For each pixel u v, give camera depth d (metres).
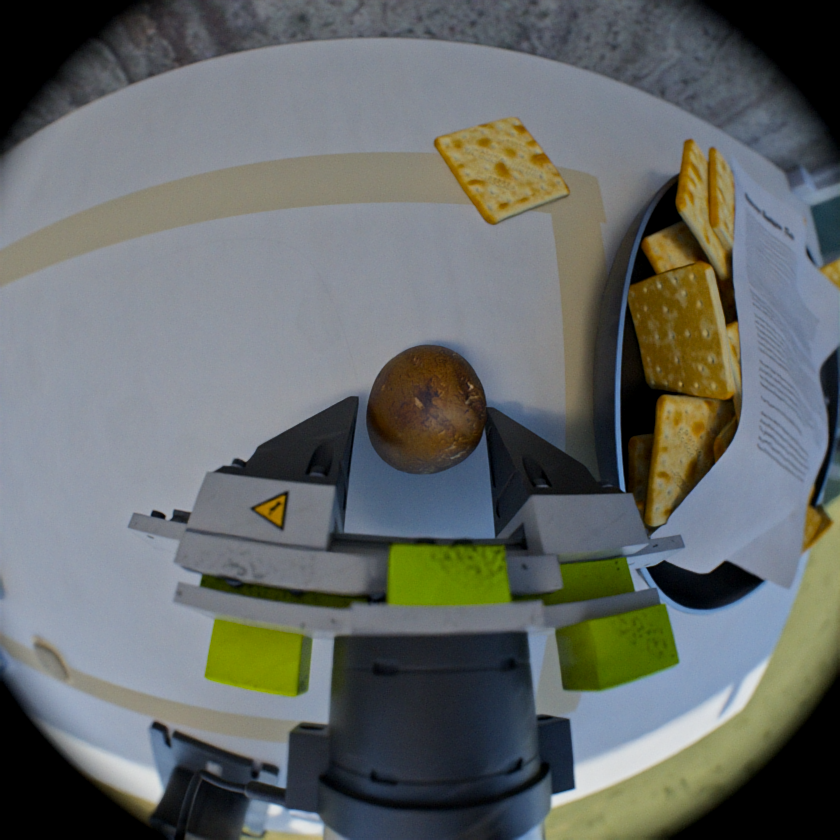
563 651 0.078
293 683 0.073
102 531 0.158
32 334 0.143
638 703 0.217
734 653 0.233
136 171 0.145
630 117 0.177
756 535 0.137
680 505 0.135
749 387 0.116
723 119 0.174
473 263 0.173
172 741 0.161
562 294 0.179
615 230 0.181
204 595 0.067
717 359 0.117
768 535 0.170
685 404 0.137
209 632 0.170
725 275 0.138
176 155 0.148
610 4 0.104
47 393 0.148
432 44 0.159
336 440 0.119
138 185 0.146
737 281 0.128
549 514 0.096
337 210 0.163
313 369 0.168
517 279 0.176
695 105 0.172
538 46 0.157
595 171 0.177
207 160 0.151
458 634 0.064
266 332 0.164
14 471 0.145
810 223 0.211
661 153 0.182
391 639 0.064
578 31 0.135
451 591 0.068
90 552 0.157
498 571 0.072
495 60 0.164
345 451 0.116
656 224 0.170
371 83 0.158
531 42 0.154
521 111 0.169
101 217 0.144
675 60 0.133
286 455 0.107
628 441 0.183
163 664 0.167
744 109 0.150
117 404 0.156
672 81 0.155
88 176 0.139
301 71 0.152
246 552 0.076
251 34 0.131
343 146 0.160
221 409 0.164
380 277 0.168
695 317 0.124
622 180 0.179
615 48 0.142
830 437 0.173
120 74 0.119
